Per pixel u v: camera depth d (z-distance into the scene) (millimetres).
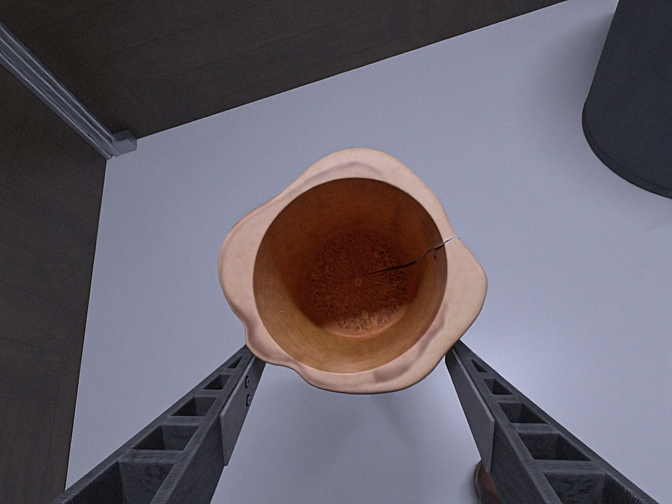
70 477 452
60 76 590
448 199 521
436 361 115
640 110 407
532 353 413
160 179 652
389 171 123
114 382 497
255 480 411
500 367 413
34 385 447
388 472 390
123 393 487
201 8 549
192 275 549
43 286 497
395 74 654
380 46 655
